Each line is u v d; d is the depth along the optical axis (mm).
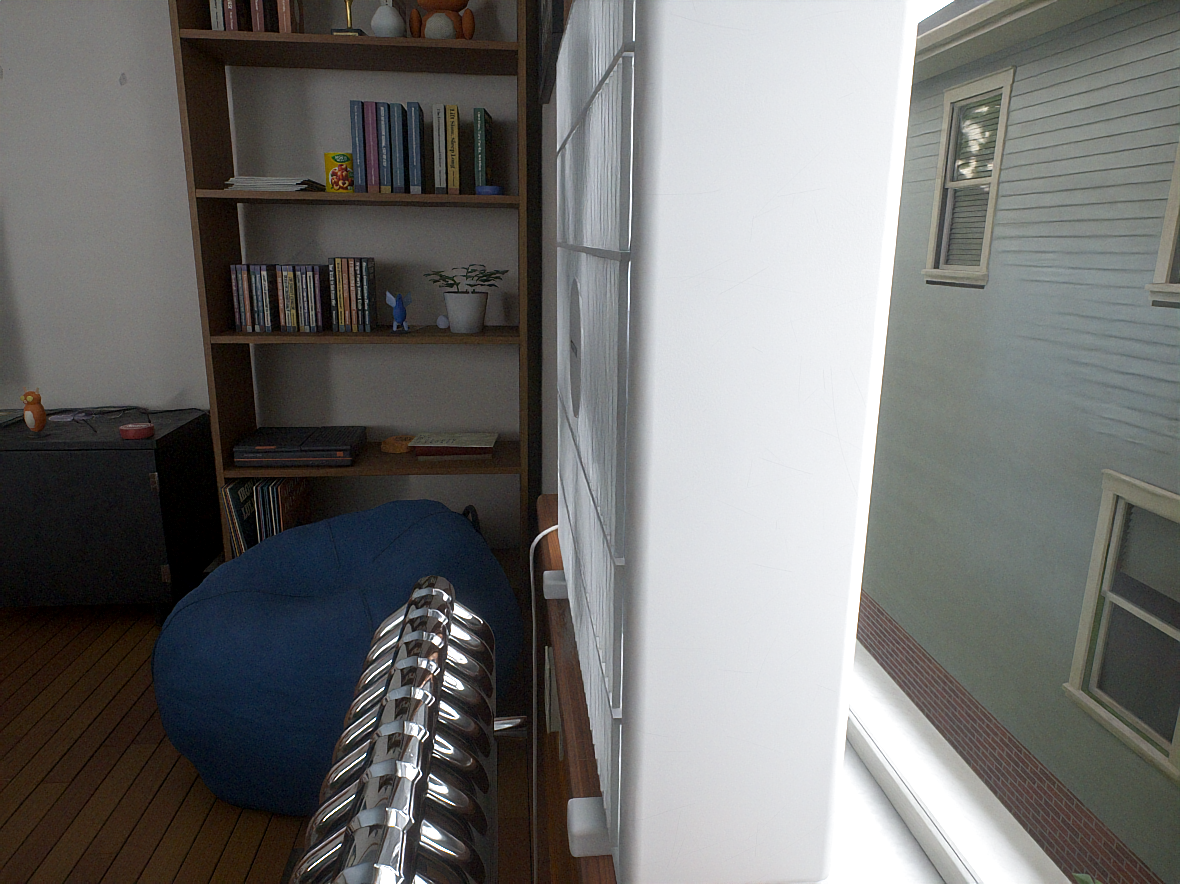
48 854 1332
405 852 465
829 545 354
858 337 331
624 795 383
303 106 2170
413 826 492
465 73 2157
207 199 1970
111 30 2083
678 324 322
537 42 2187
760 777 381
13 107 2105
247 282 2039
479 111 2041
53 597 2008
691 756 375
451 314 2113
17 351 2253
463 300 2085
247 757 1320
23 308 2227
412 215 2266
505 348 2382
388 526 1677
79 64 2095
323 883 465
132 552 1999
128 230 2204
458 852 511
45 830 1382
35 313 2233
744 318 324
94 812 1427
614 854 422
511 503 2502
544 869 1312
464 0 1952
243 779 1360
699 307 321
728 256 317
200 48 1916
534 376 2411
